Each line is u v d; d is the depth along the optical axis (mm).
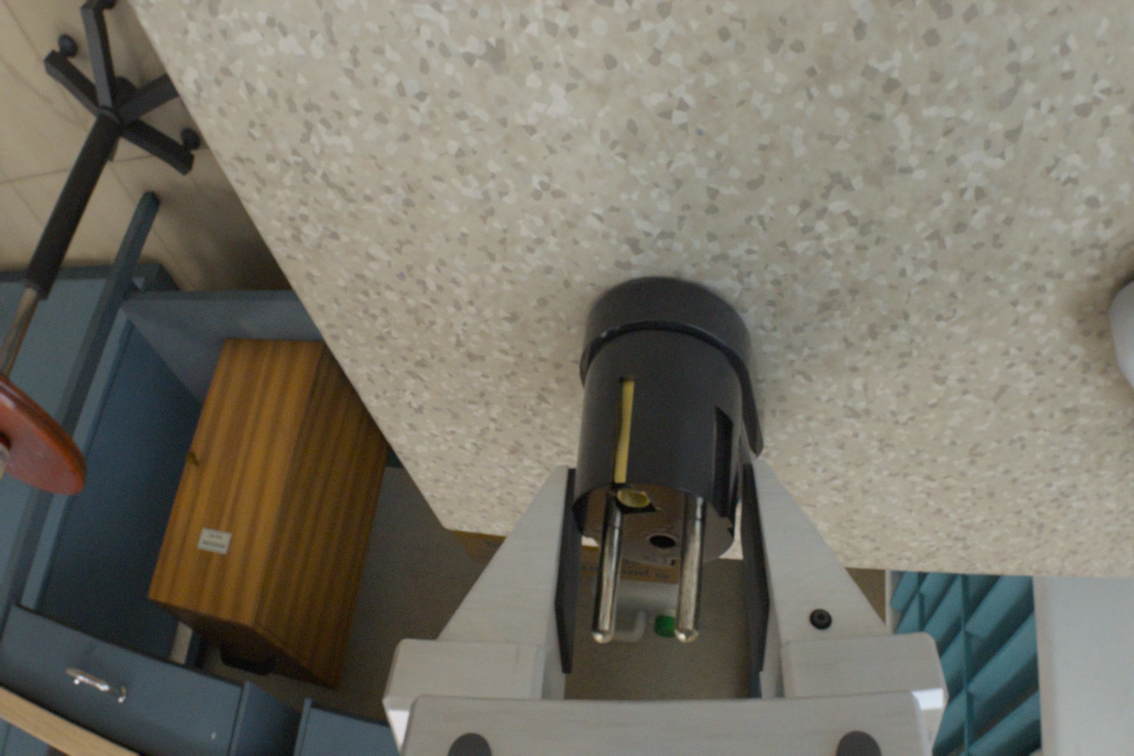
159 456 1668
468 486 252
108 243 1637
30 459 983
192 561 1221
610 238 150
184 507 1272
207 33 126
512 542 146
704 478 142
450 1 115
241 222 1495
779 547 138
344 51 126
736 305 158
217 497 1265
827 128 120
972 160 118
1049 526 204
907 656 110
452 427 223
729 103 121
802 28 108
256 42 127
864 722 91
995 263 133
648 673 1476
